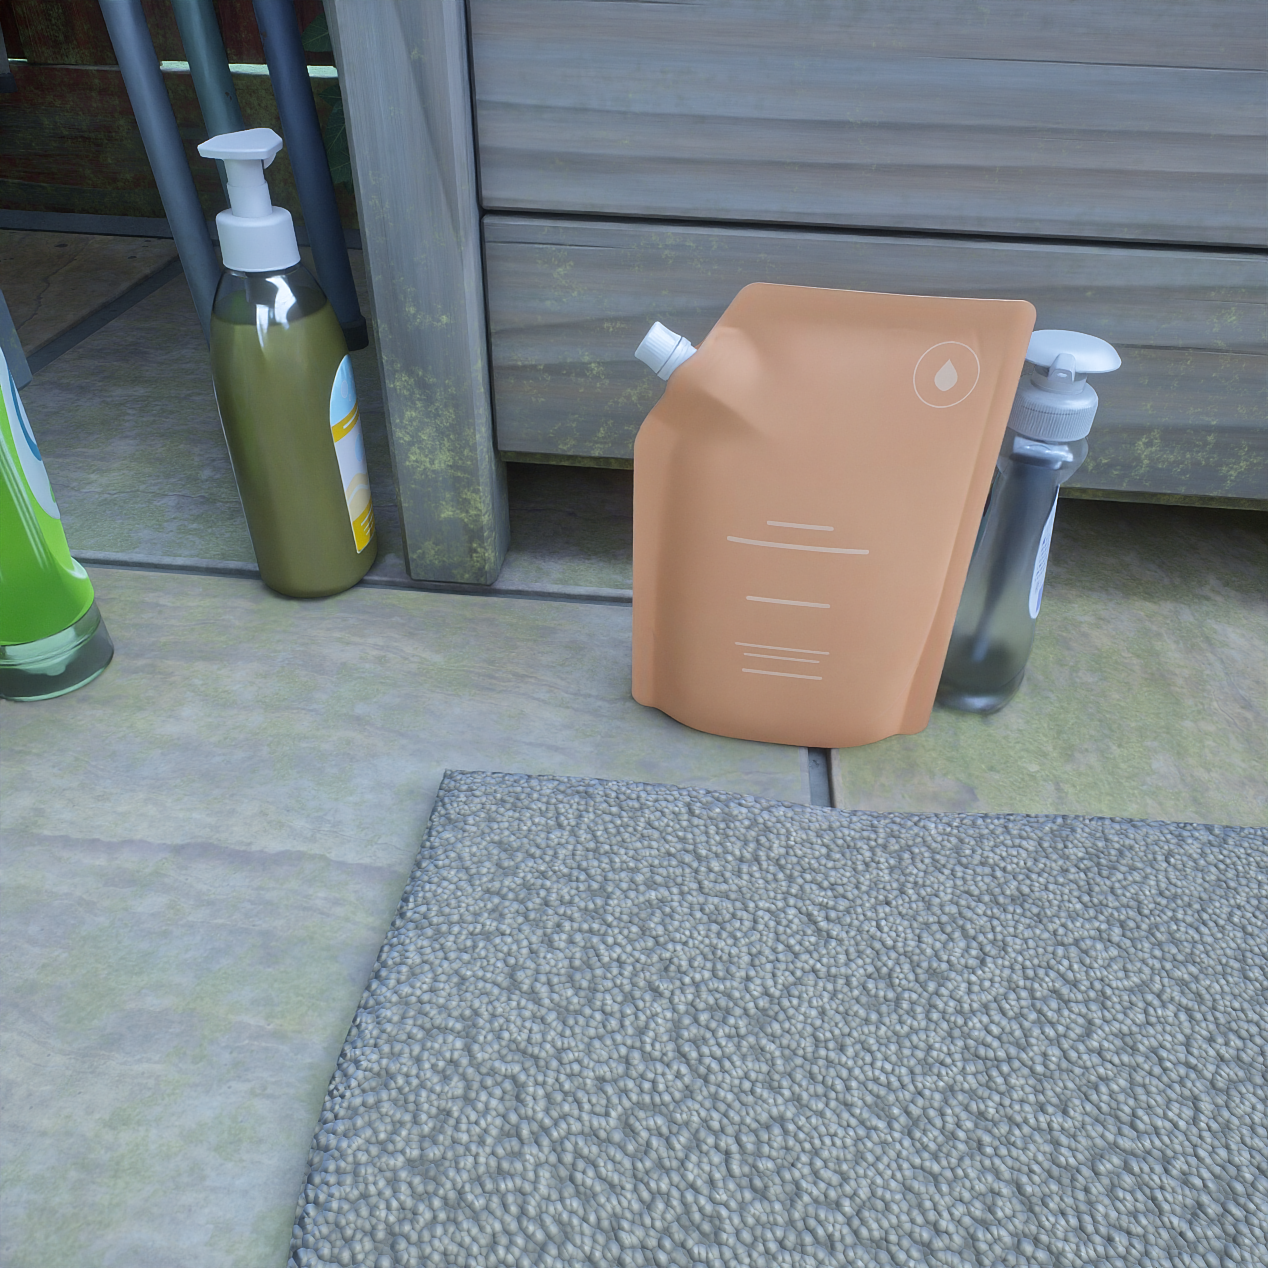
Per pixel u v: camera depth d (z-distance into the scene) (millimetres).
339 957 359
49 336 824
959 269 439
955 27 386
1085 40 384
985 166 413
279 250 445
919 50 391
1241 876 386
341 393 485
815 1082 319
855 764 444
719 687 434
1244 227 419
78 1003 342
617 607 536
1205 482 488
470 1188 287
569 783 416
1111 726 469
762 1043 328
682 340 365
